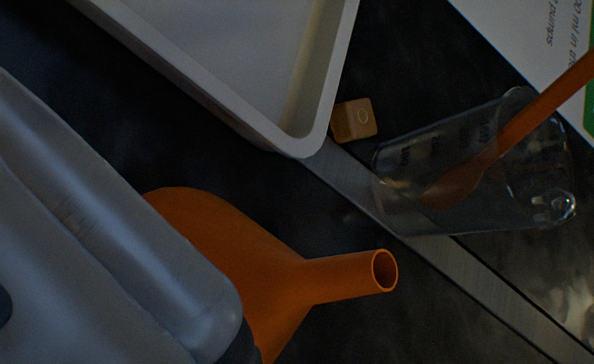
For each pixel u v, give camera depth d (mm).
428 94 710
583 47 909
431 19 732
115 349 190
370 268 424
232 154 555
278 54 593
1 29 461
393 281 434
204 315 212
